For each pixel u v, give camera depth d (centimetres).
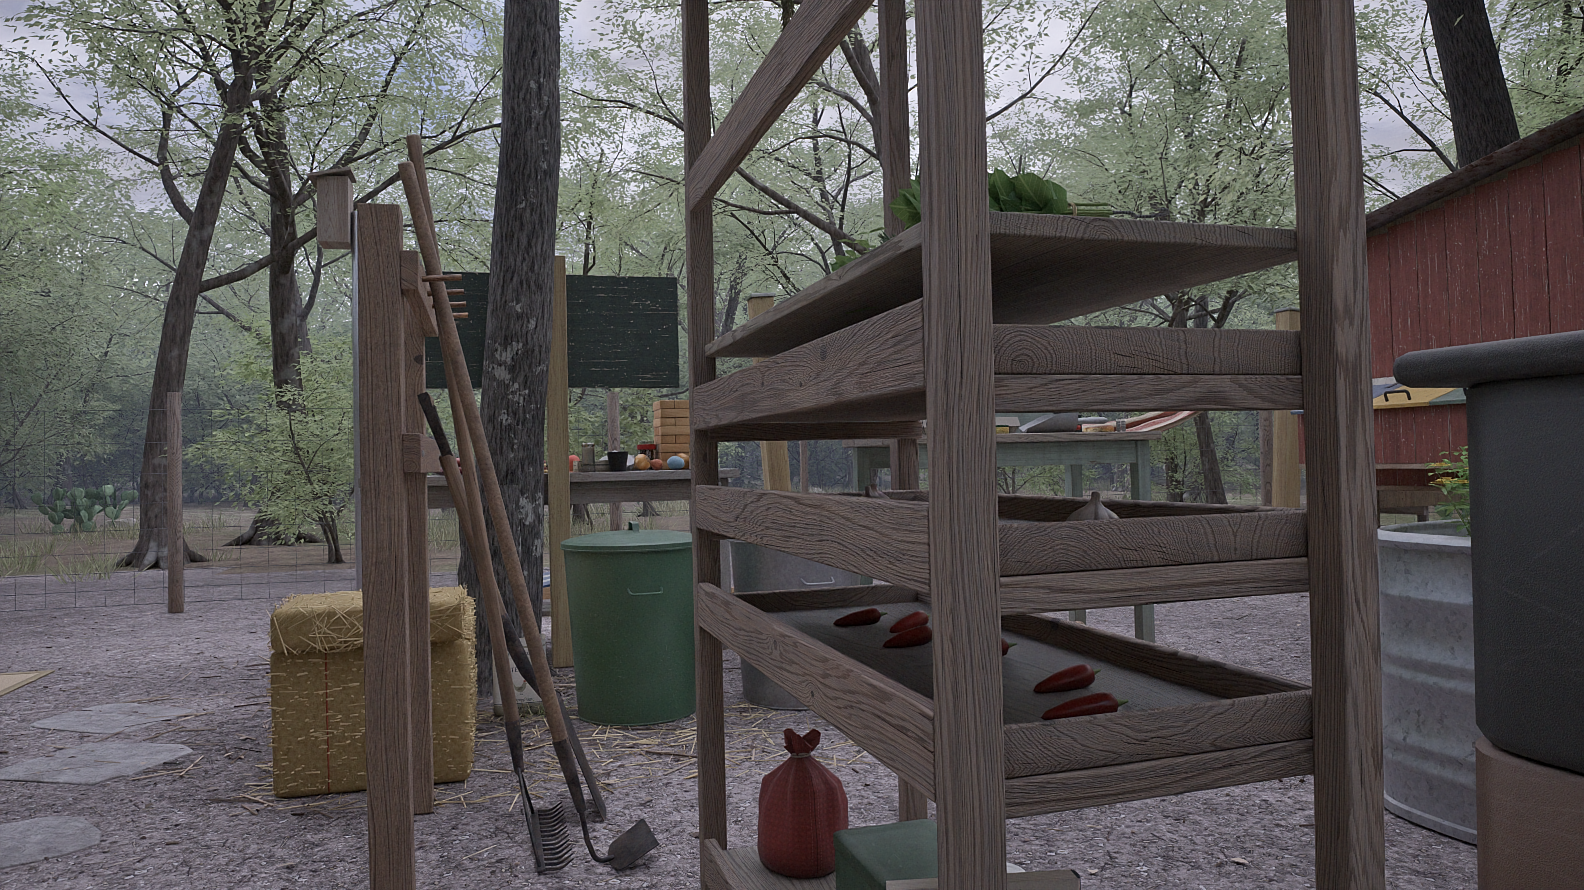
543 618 522.1
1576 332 27.5
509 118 366.5
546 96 368.5
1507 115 530.1
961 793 72.9
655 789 242.7
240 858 202.4
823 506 101.3
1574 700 27.8
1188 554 84.2
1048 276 98.2
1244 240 86.1
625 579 299.7
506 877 191.6
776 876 153.7
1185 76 1283.9
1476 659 31.5
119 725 310.5
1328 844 84.9
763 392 122.9
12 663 419.3
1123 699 100.9
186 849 207.5
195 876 193.3
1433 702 200.6
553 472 393.5
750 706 322.2
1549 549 28.5
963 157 74.3
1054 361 81.1
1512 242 363.0
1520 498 29.3
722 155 142.2
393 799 171.3
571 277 405.4
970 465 73.8
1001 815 73.7
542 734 295.0
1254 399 86.0
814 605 168.5
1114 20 1189.7
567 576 312.2
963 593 73.4
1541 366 28.3
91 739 295.8
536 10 366.5
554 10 372.5
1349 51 85.0
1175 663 107.7
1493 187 369.6
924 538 77.7
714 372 166.8
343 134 1643.4
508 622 223.4
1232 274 99.1
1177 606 509.1
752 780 248.0
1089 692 104.4
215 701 344.3
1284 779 236.6
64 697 353.0
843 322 127.9
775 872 155.2
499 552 357.4
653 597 301.8
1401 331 410.3
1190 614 482.8
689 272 167.0
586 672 306.0
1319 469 85.6
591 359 406.8
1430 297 396.8
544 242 367.7
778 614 163.6
